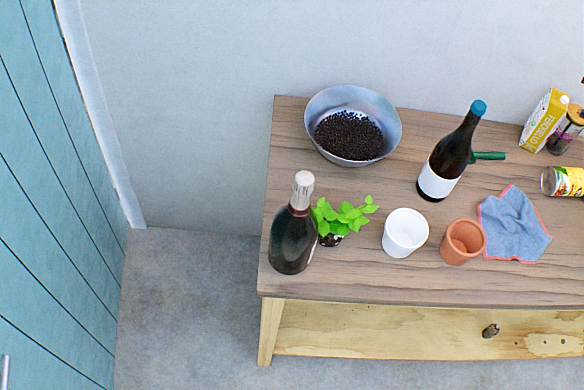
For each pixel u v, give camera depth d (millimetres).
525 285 1086
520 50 1095
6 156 878
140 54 1182
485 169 1232
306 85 1265
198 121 1409
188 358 1762
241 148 1514
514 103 1262
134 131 1457
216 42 1146
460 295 1062
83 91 1281
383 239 1081
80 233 1369
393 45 1127
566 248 1142
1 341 843
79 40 1116
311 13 1060
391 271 1077
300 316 1651
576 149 1303
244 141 1483
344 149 1176
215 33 1121
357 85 1254
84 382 1353
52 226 1147
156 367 1733
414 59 1161
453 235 1106
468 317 1693
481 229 1053
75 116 1283
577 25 997
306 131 1235
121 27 1102
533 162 1260
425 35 1091
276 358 1792
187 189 1735
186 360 1757
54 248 1161
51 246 1140
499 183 1215
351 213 1002
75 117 1284
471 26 1052
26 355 958
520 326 1689
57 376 1137
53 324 1137
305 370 1779
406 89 1255
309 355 1590
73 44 1127
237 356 1783
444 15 1034
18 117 921
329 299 1055
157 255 1942
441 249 1091
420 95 1270
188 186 1717
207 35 1127
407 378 1791
